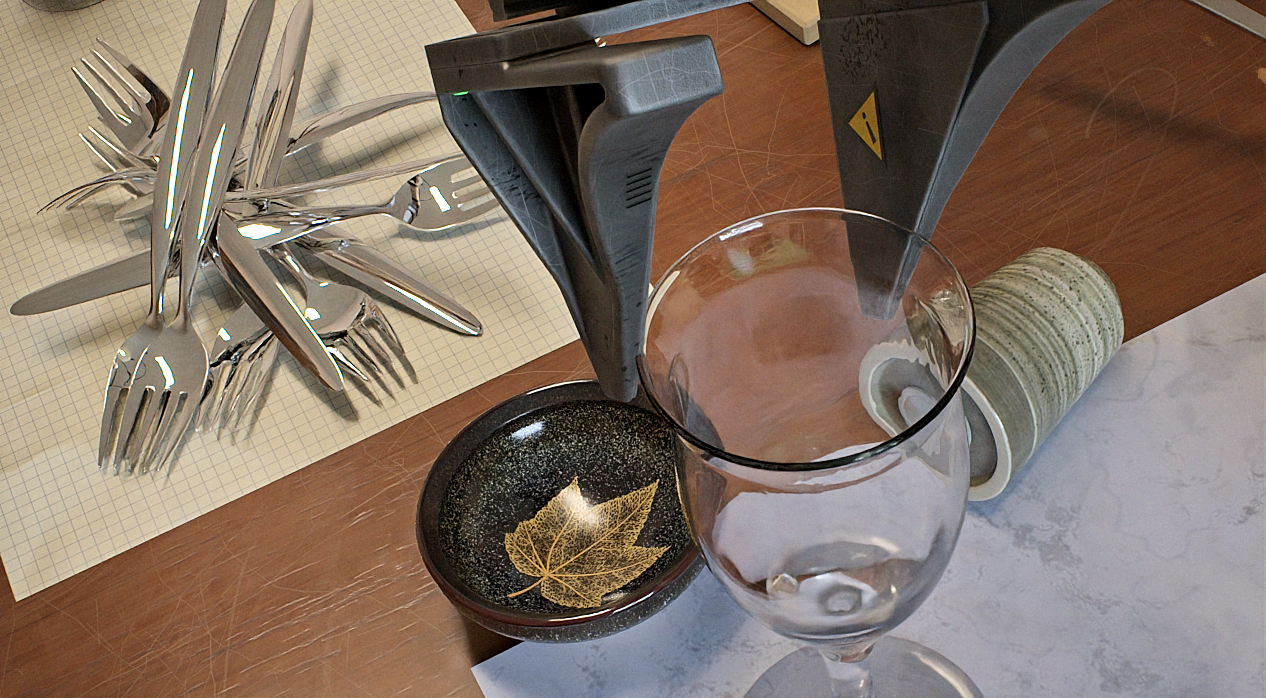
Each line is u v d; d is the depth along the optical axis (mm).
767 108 745
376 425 674
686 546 580
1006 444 585
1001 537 613
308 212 707
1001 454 590
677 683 596
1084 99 726
